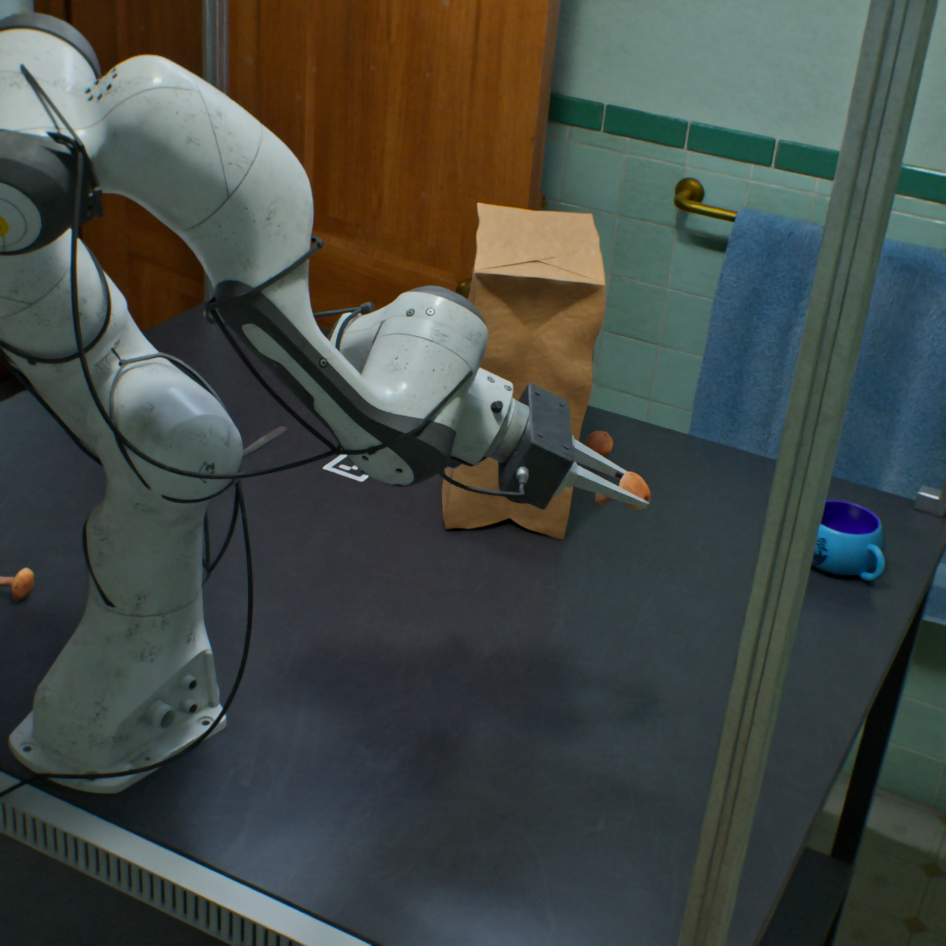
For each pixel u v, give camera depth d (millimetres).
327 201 2492
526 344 1782
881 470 2472
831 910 2208
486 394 1378
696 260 2555
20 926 2057
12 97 1077
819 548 1844
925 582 1868
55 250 1205
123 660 1429
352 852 1365
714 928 1084
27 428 2040
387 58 2319
